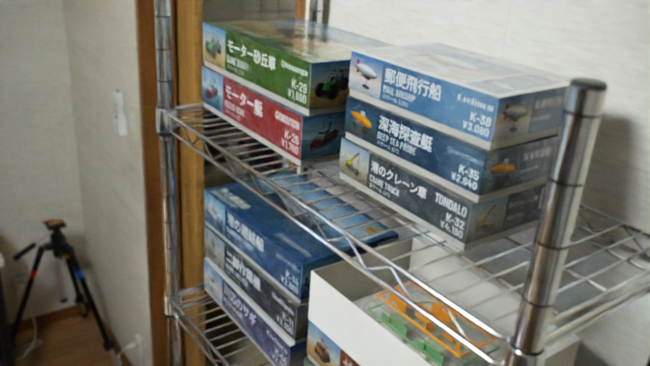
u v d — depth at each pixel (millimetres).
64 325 3006
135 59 2010
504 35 864
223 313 3182
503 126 611
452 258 1023
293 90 825
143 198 2193
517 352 505
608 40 747
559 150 444
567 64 795
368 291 957
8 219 2727
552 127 667
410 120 691
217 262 1123
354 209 1078
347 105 771
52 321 3015
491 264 958
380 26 1061
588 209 781
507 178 645
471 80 645
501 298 853
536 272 479
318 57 813
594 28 758
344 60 812
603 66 757
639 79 725
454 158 645
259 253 995
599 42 756
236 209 1047
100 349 2866
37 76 2591
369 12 1076
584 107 424
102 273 2828
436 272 948
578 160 438
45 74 2606
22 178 2701
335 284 906
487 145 615
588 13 760
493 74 679
